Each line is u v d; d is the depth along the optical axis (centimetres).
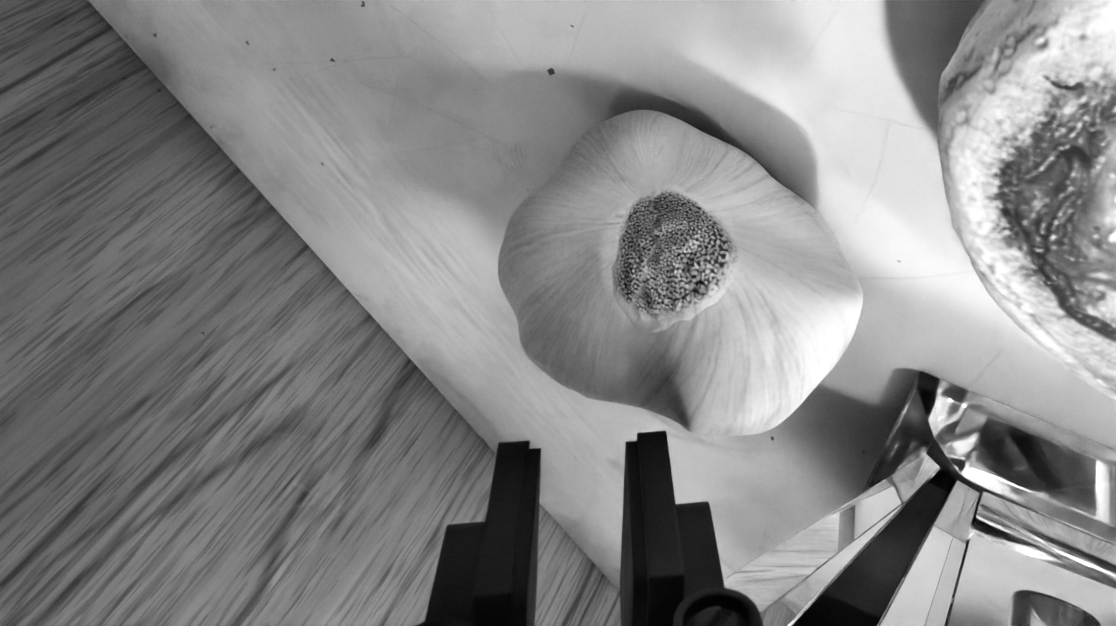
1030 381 22.4
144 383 23.2
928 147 20.0
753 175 19.5
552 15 21.0
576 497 29.8
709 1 19.7
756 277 17.7
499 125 23.0
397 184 25.0
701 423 17.2
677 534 14.6
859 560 19.8
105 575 21.3
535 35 21.4
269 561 24.0
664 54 20.7
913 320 22.4
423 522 27.6
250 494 24.2
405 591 26.5
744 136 21.2
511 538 14.3
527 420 28.5
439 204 24.9
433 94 23.1
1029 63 14.9
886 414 24.2
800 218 19.2
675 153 19.3
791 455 26.0
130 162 24.6
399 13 22.1
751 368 17.1
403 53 22.7
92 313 22.8
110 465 22.1
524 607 13.5
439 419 29.1
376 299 27.7
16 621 19.9
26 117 23.1
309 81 24.0
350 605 25.2
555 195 18.7
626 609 15.4
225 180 26.4
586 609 30.9
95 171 23.9
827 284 18.1
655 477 16.0
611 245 18.1
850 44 19.3
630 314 17.8
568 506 30.2
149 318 23.7
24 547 20.4
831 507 26.6
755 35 19.8
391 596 26.1
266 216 26.9
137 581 21.7
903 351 23.0
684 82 20.9
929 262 21.5
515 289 18.2
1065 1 14.4
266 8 23.2
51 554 20.7
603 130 19.6
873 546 20.2
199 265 25.1
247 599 23.4
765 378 17.1
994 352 22.2
